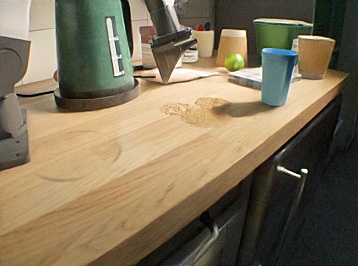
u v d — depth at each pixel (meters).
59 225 0.203
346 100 1.858
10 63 0.293
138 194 0.243
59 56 0.430
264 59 0.425
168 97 0.504
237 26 1.039
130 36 0.567
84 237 0.193
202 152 0.313
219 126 0.377
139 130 0.371
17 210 0.217
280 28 0.686
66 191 0.245
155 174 0.272
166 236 0.236
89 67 0.424
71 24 0.396
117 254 0.192
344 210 1.388
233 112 0.430
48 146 0.329
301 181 0.434
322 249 1.152
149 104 0.469
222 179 0.281
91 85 0.435
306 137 0.515
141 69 0.736
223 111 0.435
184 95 0.515
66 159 0.299
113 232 0.199
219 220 0.414
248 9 0.974
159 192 0.245
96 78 0.434
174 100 0.488
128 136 0.354
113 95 0.450
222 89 0.552
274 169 0.428
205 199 0.267
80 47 0.410
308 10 0.808
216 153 0.310
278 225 0.602
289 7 0.853
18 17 0.293
